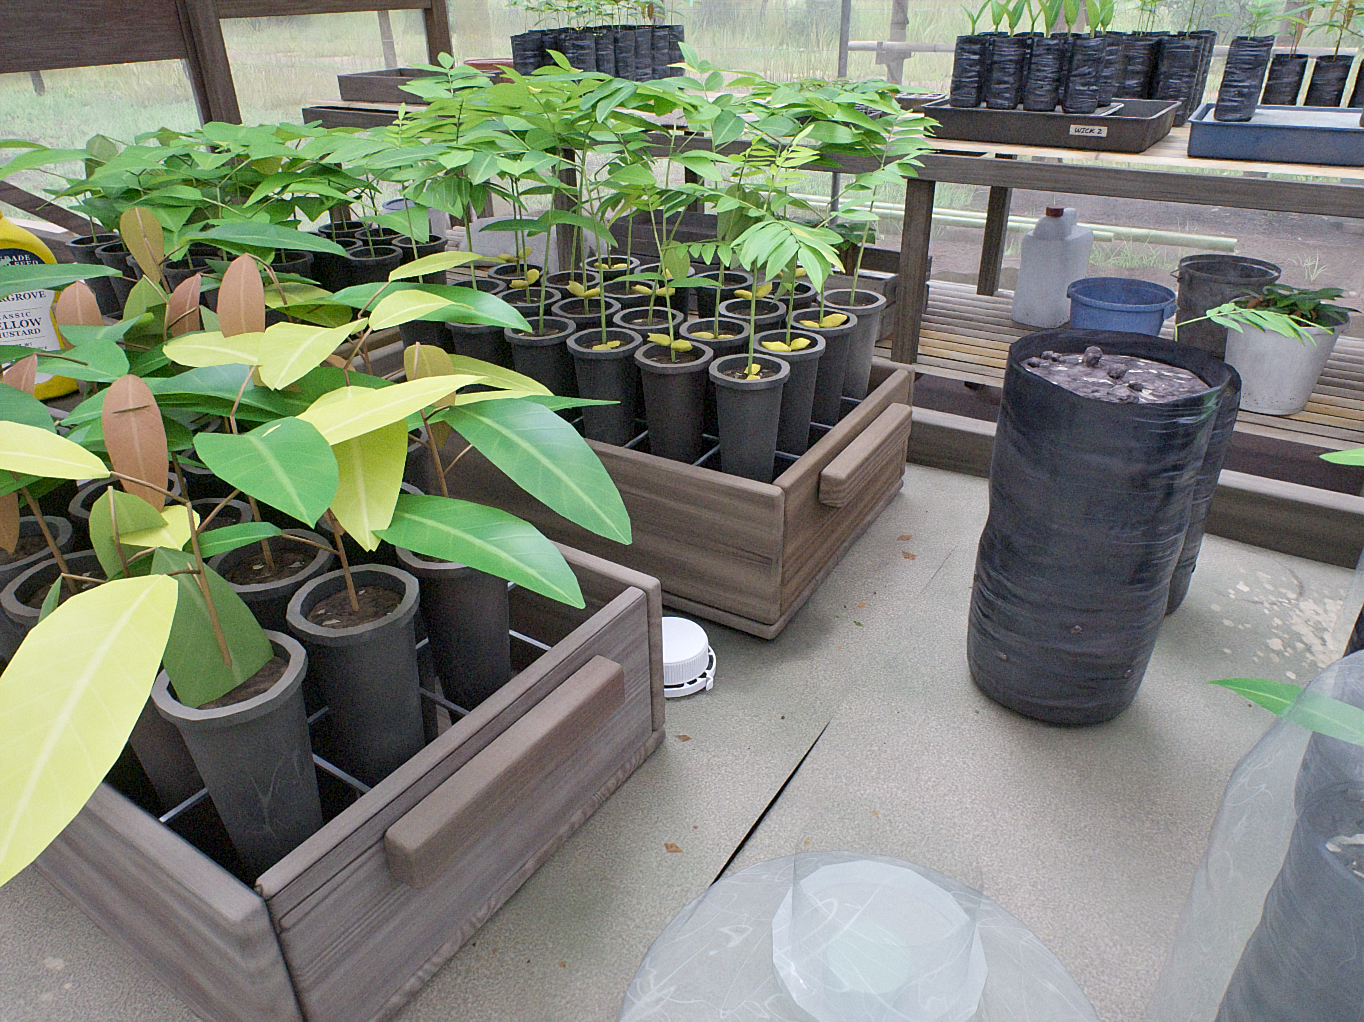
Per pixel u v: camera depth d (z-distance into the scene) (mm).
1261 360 1968
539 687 370
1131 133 1884
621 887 401
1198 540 533
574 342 554
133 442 319
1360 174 1692
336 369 374
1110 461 382
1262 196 1765
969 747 468
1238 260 2365
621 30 2785
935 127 2088
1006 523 433
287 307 433
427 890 345
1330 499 602
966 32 15290
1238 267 2364
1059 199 5312
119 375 356
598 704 379
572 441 306
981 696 499
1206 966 365
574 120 513
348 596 338
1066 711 466
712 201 527
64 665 226
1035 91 1996
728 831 424
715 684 516
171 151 704
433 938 356
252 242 441
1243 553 621
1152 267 4085
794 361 532
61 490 451
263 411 329
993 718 485
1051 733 477
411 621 335
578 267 2740
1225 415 492
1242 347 1992
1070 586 421
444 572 345
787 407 550
